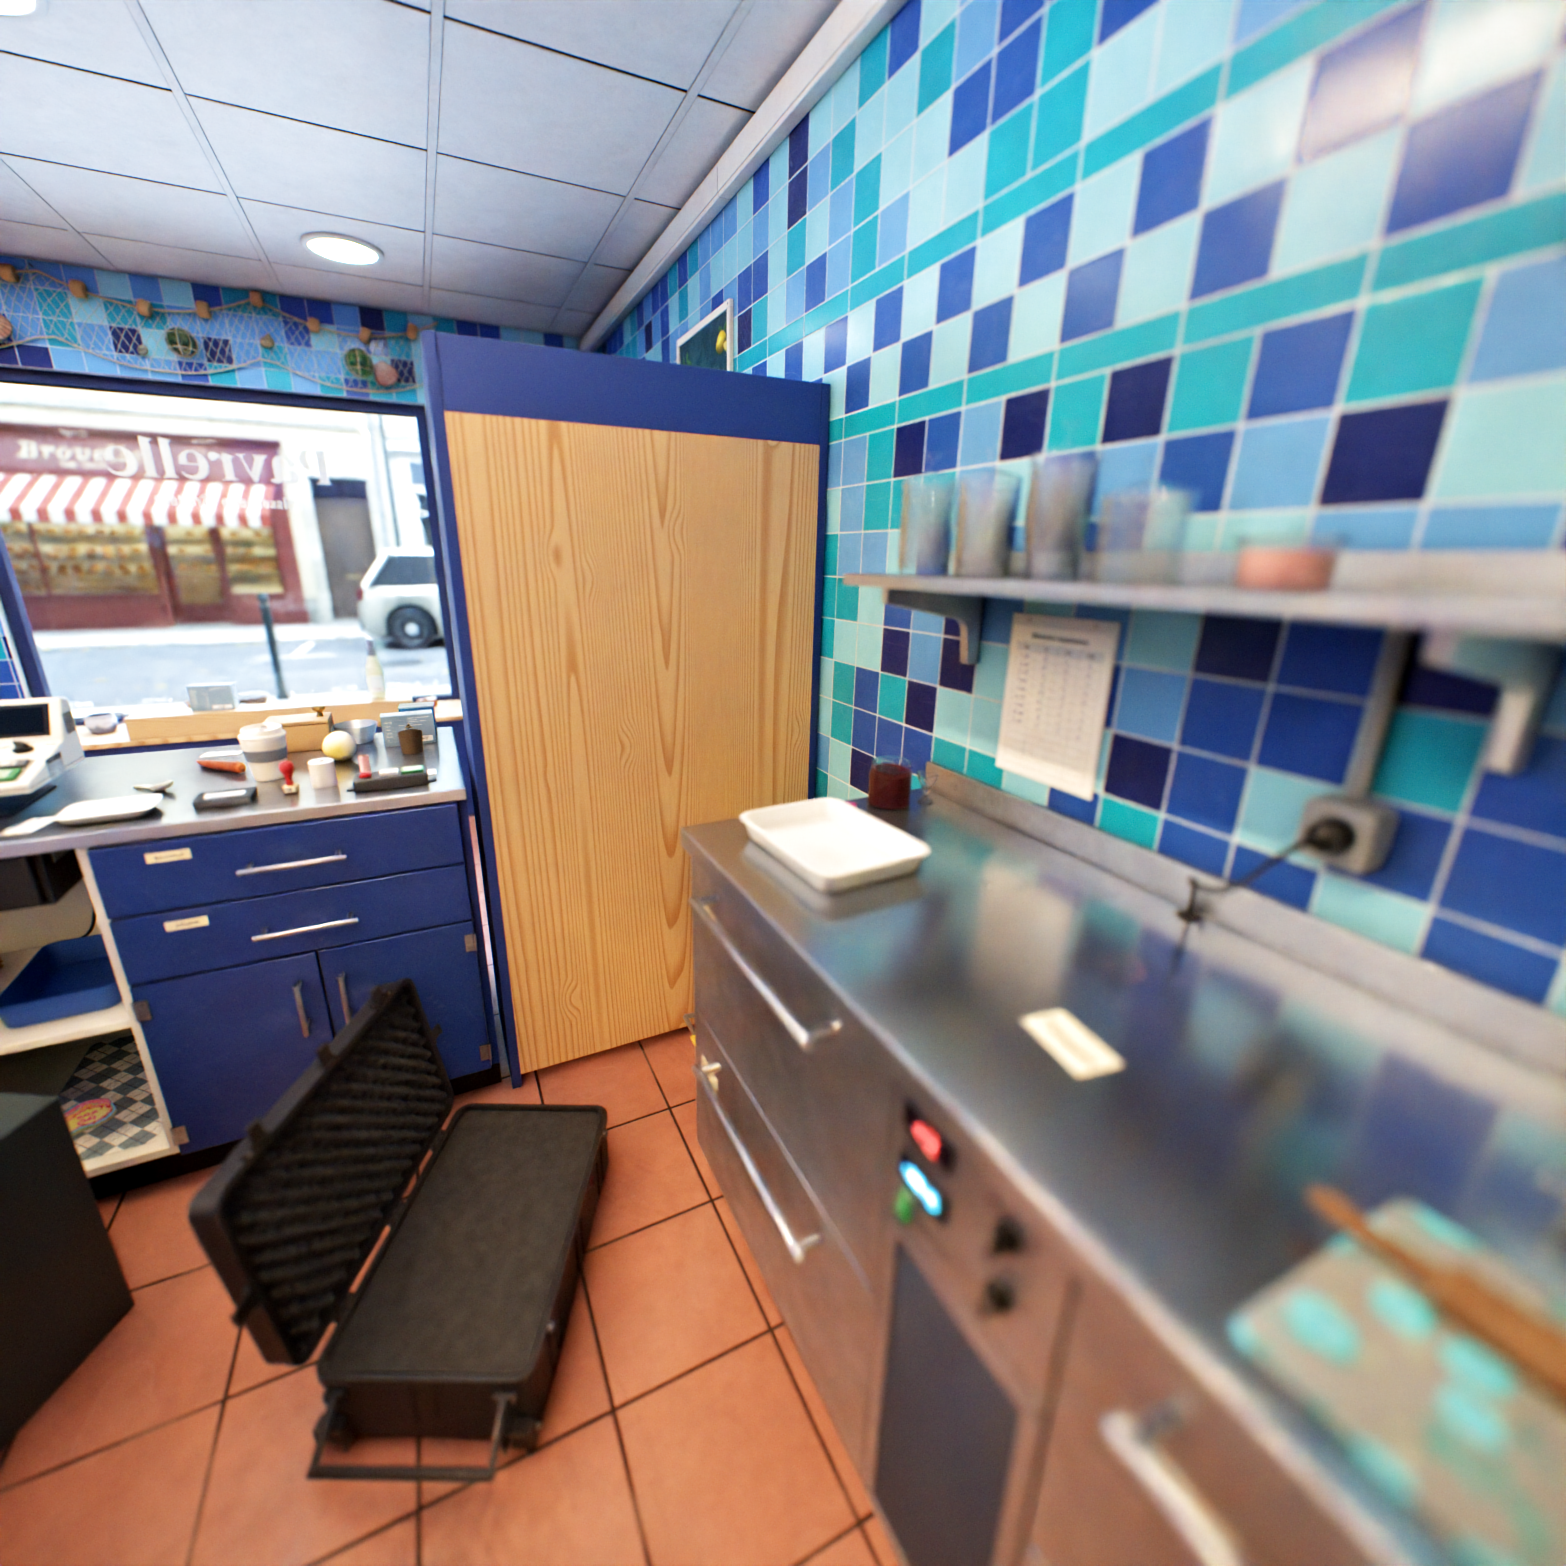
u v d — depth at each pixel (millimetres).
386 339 3357
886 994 803
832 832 1270
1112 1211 538
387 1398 1089
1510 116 648
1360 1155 591
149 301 2983
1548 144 629
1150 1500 510
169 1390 1186
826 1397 1043
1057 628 1177
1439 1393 417
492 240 2597
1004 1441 669
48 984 1547
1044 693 1219
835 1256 953
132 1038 1846
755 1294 1351
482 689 1548
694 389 1566
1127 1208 541
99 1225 1246
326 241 2593
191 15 1522
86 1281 1227
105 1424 1139
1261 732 909
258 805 1436
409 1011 1513
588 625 1610
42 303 2850
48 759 1402
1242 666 921
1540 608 485
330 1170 1210
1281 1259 502
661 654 1706
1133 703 1071
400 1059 1450
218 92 1776
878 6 1335
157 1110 1609
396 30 1559
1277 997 805
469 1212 1354
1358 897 834
